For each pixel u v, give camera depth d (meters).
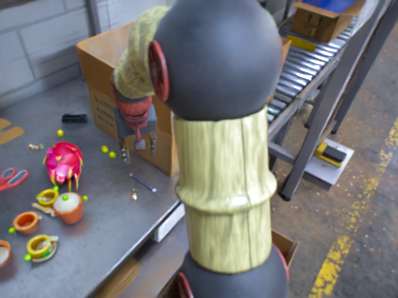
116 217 0.982
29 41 1.269
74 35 1.409
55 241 0.918
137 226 0.965
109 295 1.340
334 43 2.297
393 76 3.254
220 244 0.294
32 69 1.329
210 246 0.299
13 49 1.237
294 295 1.679
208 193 0.278
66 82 1.440
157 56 0.251
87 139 1.205
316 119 1.634
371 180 2.274
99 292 1.338
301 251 1.851
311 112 2.527
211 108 0.244
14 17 1.192
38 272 0.858
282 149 1.911
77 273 0.861
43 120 1.258
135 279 1.445
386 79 3.210
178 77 0.238
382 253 1.892
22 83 1.322
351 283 1.753
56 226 0.950
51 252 0.884
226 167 0.267
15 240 0.915
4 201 0.998
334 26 2.217
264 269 0.316
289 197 2.044
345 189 2.199
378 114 2.813
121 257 0.897
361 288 1.740
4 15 1.165
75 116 1.255
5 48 1.214
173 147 1.010
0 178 1.042
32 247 0.874
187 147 0.273
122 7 1.550
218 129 0.255
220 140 0.258
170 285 1.659
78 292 0.829
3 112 1.271
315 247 1.876
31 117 1.264
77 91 1.403
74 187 1.049
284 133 1.897
